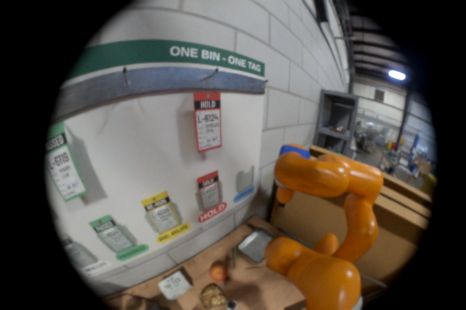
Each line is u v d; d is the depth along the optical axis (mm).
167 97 254
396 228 310
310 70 759
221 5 205
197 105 282
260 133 559
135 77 174
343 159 238
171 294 301
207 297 326
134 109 209
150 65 189
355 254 170
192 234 502
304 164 226
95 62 94
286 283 408
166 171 323
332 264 104
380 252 378
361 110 9274
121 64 141
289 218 921
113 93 154
